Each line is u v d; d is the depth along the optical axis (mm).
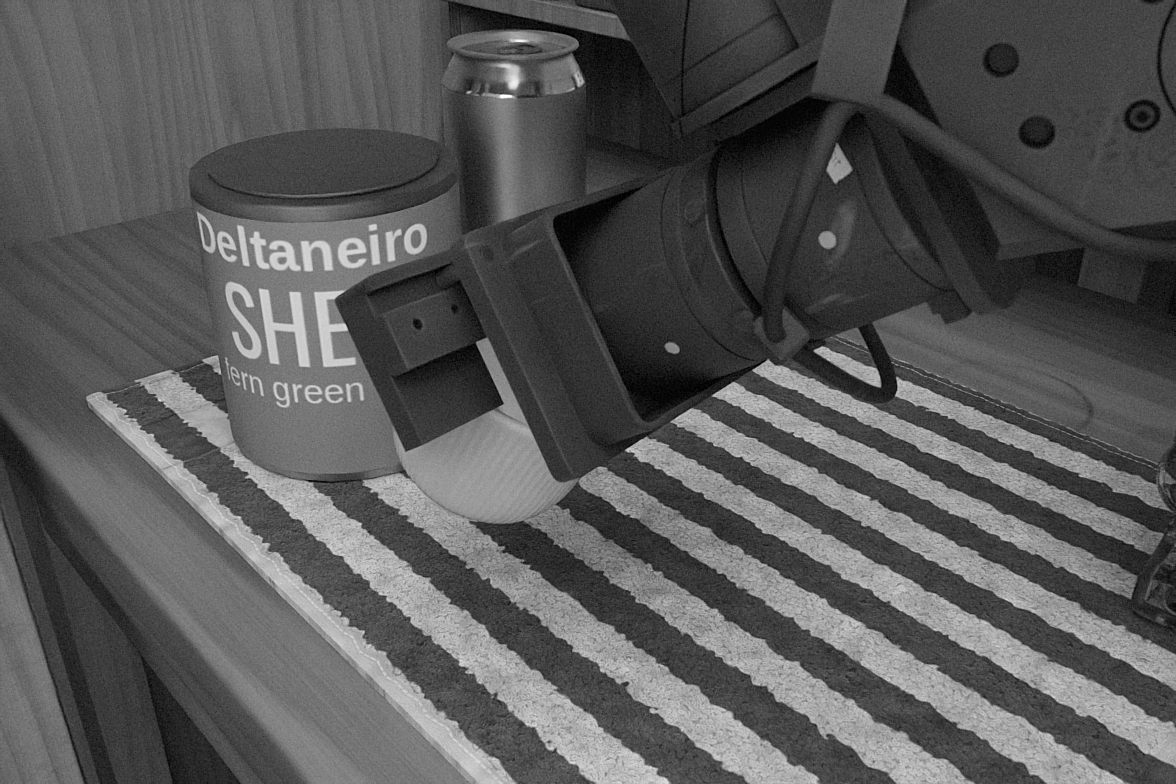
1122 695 353
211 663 372
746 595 395
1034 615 387
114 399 519
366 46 862
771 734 337
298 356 427
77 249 700
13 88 701
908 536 427
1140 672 362
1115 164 196
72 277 659
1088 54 190
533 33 509
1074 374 559
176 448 481
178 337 588
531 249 277
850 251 240
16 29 690
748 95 234
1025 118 199
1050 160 200
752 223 252
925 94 205
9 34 688
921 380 542
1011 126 201
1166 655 369
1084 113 195
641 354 288
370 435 448
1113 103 192
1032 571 409
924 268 237
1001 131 202
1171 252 201
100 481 465
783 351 252
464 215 501
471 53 465
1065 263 731
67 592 724
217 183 417
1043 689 355
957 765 327
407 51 889
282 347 426
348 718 347
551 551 417
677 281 269
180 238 718
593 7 721
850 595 396
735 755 329
